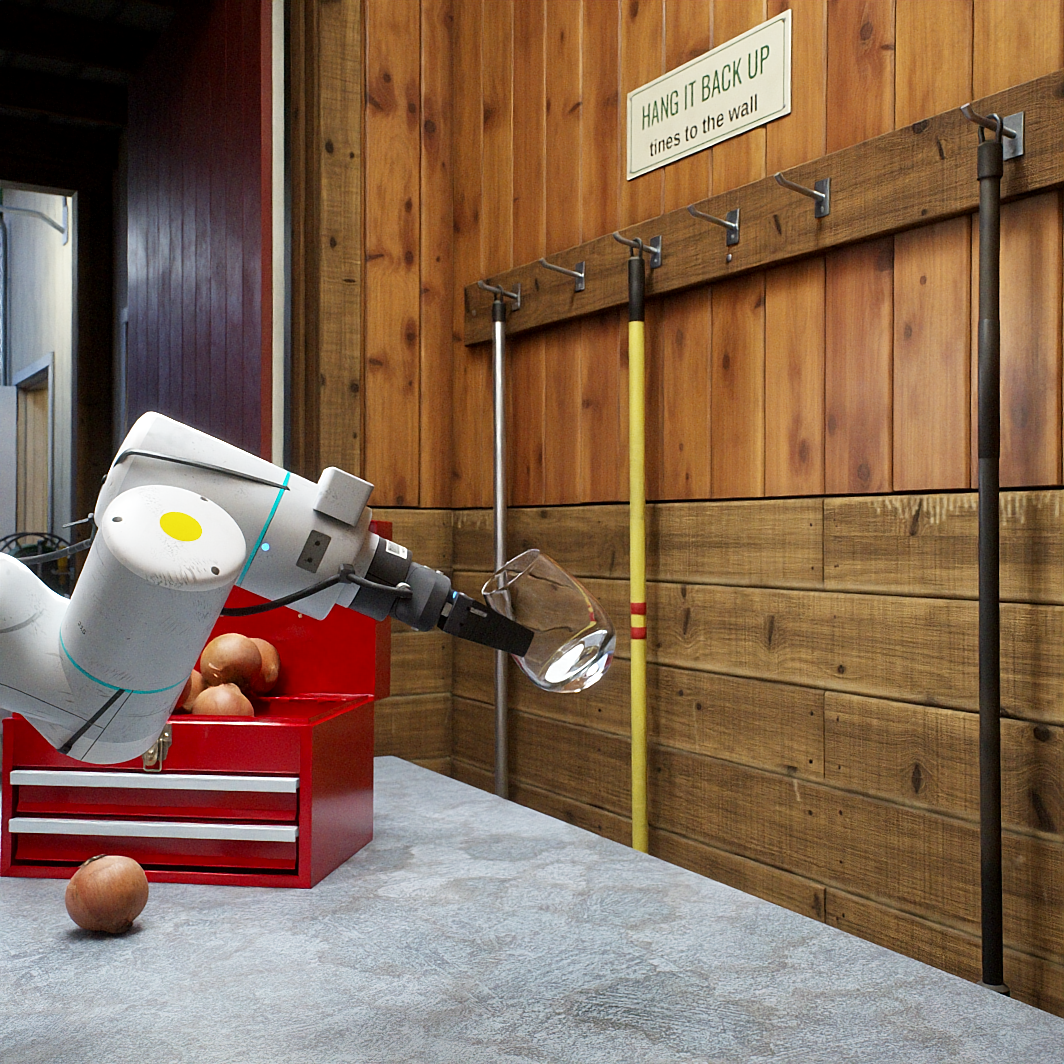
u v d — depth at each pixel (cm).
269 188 280.8
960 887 163.2
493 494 269.1
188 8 336.7
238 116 295.7
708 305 207.7
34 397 784.7
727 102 203.4
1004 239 158.1
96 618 90.7
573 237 242.9
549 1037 99.8
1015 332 156.5
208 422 318.0
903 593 171.6
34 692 94.0
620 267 224.7
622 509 228.0
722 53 204.7
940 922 166.3
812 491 186.4
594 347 236.4
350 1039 99.4
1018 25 156.9
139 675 93.0
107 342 569.9
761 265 192.9
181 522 91.4
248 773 142.9
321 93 269.1
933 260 167.6
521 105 260.3
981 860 150.8
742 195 196.6
